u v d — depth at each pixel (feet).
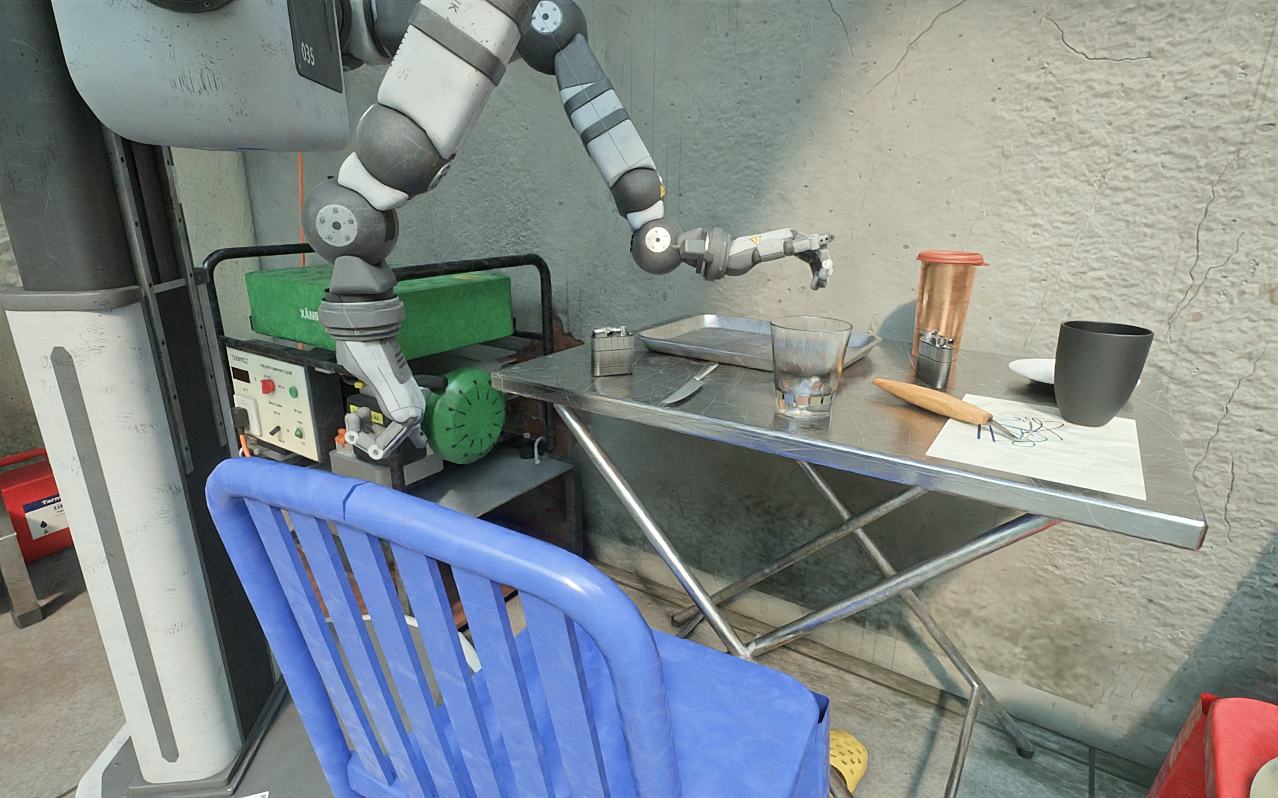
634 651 1.010
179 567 2.404
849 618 4.614
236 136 1.975
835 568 4.572
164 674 2.472
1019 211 3.442
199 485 2.526
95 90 1.803
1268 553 3.243
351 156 1.610
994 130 3.410
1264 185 2.915
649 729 1.079
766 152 4.087
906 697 4.312
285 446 4.835
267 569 1.578
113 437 2.177
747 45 3.982
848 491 4.371
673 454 5.085
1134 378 2.318
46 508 5.770
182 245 2.436
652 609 5.185
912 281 3.817
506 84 5.045
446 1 1.486
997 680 4.150
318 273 4.828
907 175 3.687
